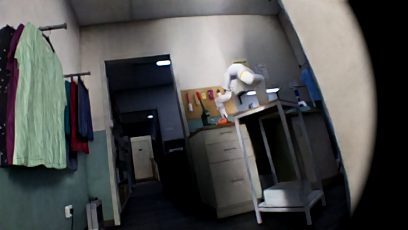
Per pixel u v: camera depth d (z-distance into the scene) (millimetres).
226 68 2800
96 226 1651
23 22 1187
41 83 914
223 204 1747
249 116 1714
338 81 537
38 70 908
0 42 760
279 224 1300
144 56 2767
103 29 2865
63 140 1118
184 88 2677
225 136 1932
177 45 2868
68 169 1724
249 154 1896
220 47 2912
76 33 2626
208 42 2923
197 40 2919
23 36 788
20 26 835
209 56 2852
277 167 2335
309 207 1133
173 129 5115
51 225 1222
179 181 4214
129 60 2800
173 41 2884
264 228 1301
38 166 971
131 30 2891
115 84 4955
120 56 2741
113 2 2550
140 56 2762
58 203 1398
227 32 3006
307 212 1111
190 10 2913
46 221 1168
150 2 2655
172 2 2712
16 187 929
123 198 3116
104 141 2400
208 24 3023
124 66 4191
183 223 1837
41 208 1140
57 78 1141
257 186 1811
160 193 4393
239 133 1559
